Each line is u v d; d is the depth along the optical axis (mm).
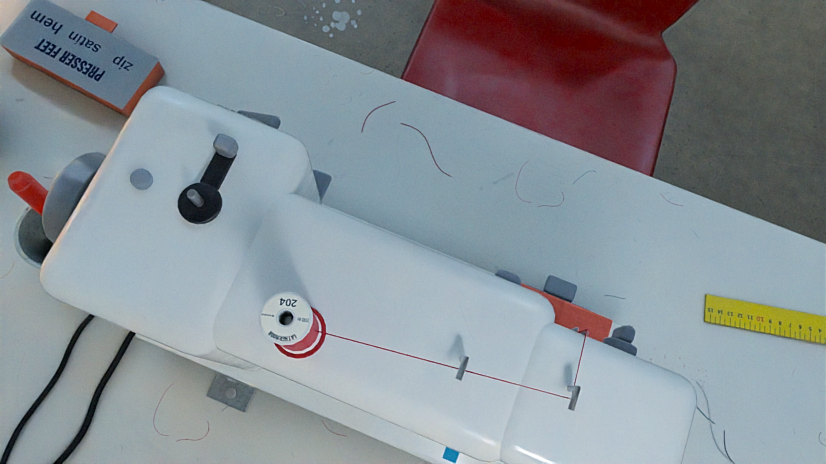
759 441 611
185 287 353
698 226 667
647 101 1017
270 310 296
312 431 592
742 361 631
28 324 605
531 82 1030
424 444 523
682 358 629
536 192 668
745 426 614
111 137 660
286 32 1537
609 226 662
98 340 604
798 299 651
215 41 696
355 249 365
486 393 347
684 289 648
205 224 364
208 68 687
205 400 595
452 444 347
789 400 623
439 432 344
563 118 1012
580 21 1061
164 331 349
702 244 662
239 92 681
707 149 1510
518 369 352
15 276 617
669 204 672
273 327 294
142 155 373
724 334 637
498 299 362
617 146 992
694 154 1505
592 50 1055
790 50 1595
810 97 1562
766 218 1470
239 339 350
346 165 665
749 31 1604
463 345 354
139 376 597
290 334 294
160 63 686
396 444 522
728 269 656
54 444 578
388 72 1522
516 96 1020
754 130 1530
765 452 608
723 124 1530
